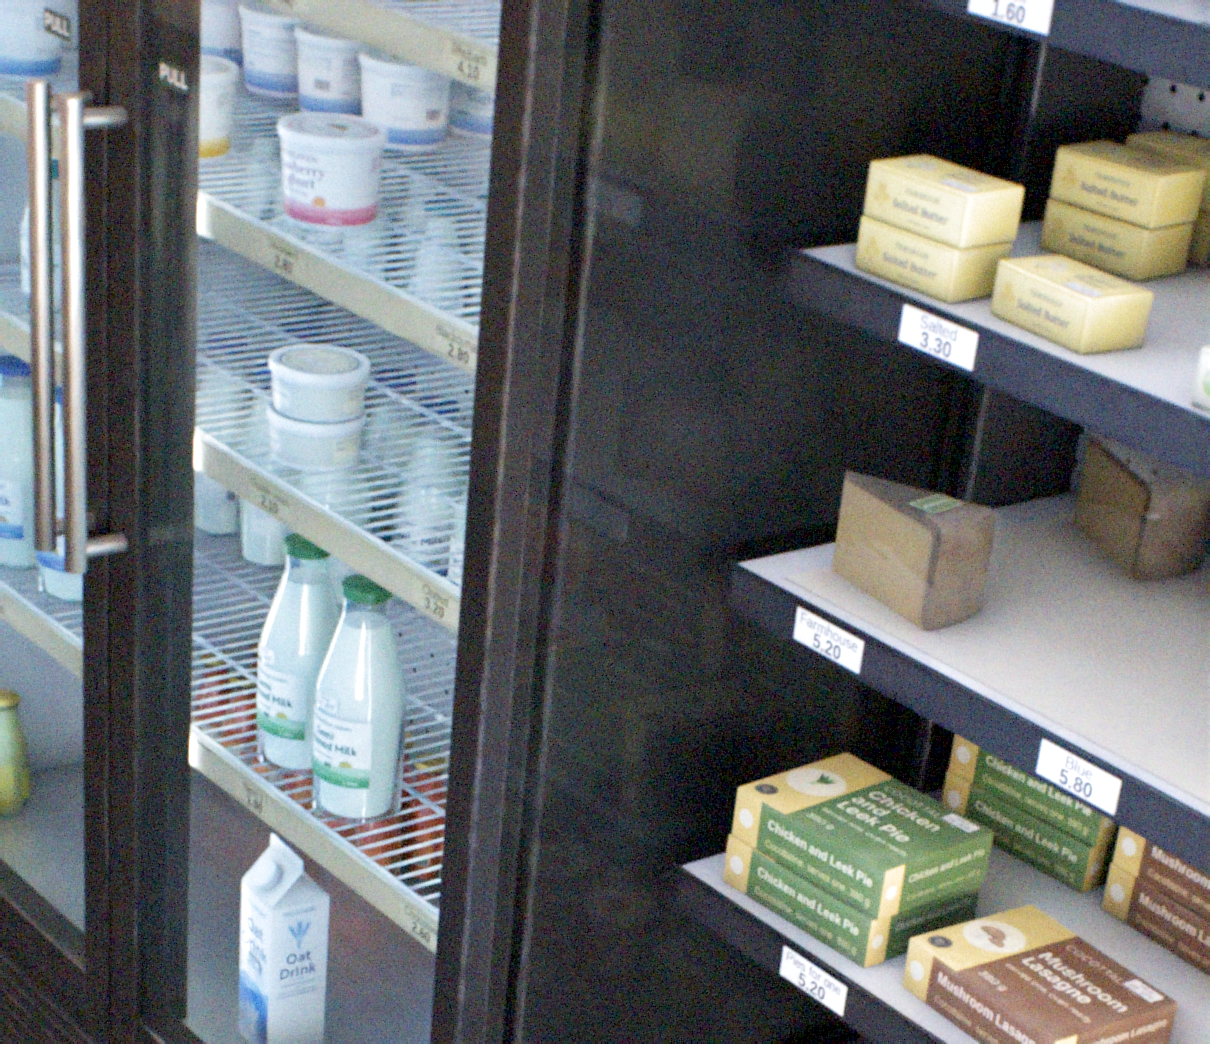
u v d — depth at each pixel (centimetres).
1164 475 214.2
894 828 211.7
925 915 211.7
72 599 294.9
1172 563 215.6
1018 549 218.4
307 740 262.3
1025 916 210.4
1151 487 211.4
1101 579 214.3
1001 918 209.7
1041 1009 197.8
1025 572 214.0
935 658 196.8
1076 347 182.1
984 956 204.1
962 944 205.4
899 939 210.8
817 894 211.3
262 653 259.0
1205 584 215.6
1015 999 198.7
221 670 328.7
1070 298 181.6
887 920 208.6
